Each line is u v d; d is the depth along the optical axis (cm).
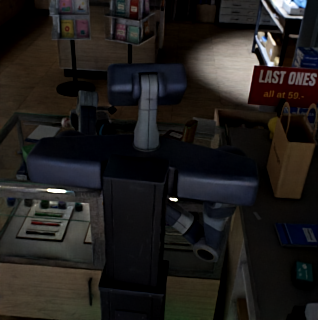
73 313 196.4
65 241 192.3
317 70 194.6
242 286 174.5
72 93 441.3
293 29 406.9
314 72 195.2
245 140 191.8
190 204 156.4
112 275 100.0
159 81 90.4
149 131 95.8
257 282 121.5
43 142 99.6
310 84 198.5
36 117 203.5
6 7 622.6
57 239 192.0
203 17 706.8
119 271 98.9
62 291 188.3
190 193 93.9
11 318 211.4
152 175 85.4
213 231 122.2
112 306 104.0
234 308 176.6
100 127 177.2
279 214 148.1
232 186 91.4
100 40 456.2
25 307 196.2
